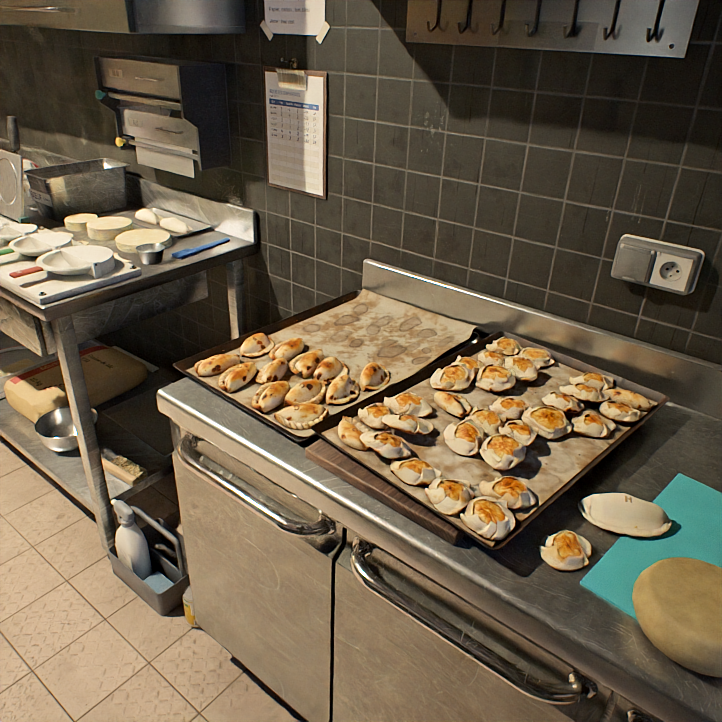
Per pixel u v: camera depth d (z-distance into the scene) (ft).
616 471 3.565
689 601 2.526
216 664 5.493
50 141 8.471
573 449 3.599
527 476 3.375
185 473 4.415
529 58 4.094
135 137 6.664
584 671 2.624
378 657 3.667
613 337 4.321
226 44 5.767
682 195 3.809
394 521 3.164
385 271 5.410
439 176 4.840
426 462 3.372
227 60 5.831
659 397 4.077
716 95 3.519
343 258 5.794
